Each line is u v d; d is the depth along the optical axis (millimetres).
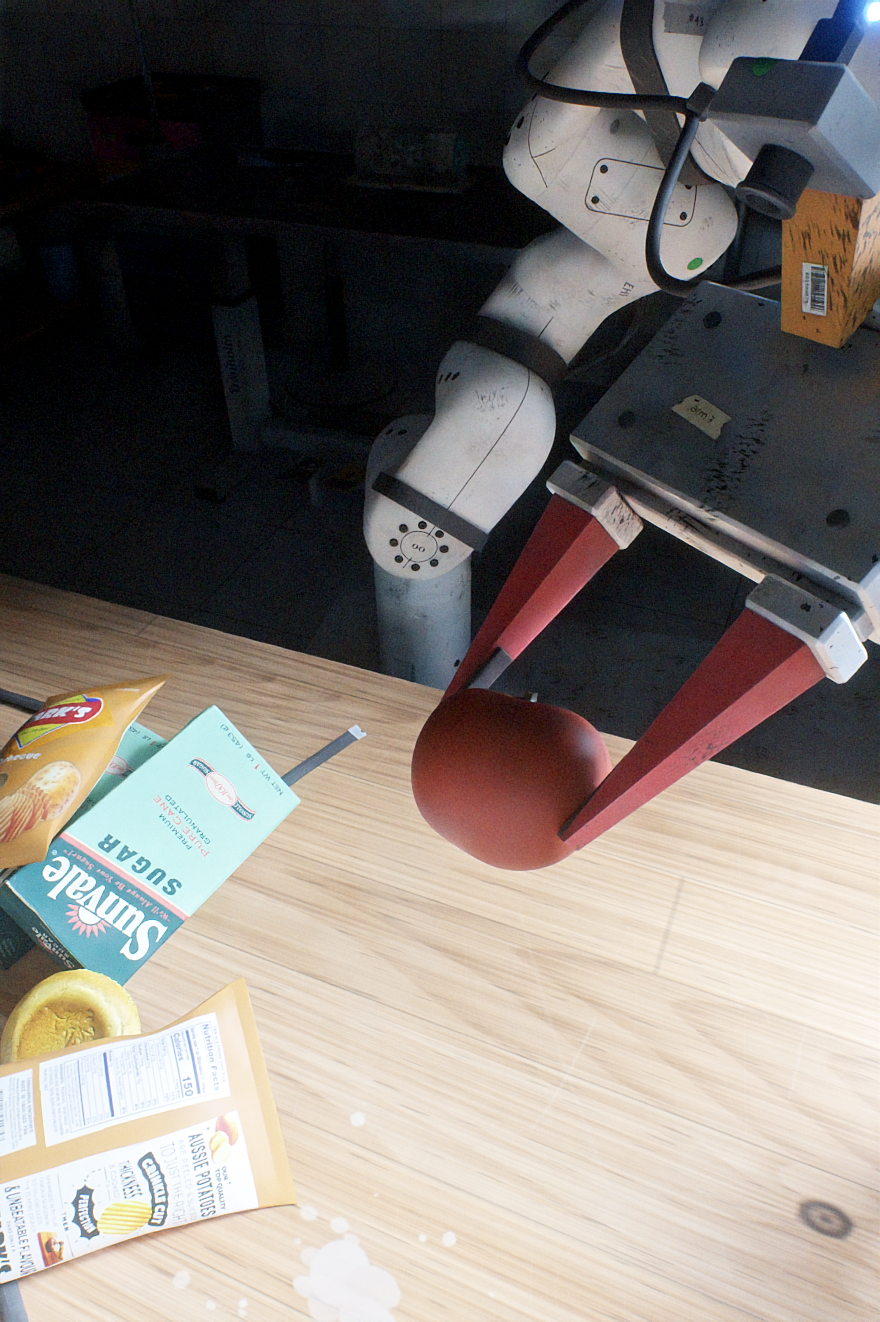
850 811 697
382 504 798
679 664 1102
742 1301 466
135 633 870
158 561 2574
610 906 639
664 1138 525
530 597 337
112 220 3207
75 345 3697
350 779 730
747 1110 536
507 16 2790
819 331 291
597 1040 569
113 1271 481
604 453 333
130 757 689
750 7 361
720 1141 524
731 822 692
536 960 610
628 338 866
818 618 267
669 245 683
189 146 2945
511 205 2203
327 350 3616
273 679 819
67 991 537
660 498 325
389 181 2330
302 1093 548
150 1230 484
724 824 690
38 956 619
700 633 2300
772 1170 512
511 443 753
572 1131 529
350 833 690
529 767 292
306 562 2557
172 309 3289
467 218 2137
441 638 966
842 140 240
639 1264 479
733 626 285
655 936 621
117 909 582
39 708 788
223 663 836
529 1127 531
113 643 860
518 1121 534
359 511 2746
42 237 3887
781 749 997
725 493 297
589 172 657
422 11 2868
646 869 662
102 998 536
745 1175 510
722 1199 501
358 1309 467
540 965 607
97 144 3062
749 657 278
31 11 3339
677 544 2589
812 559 271
